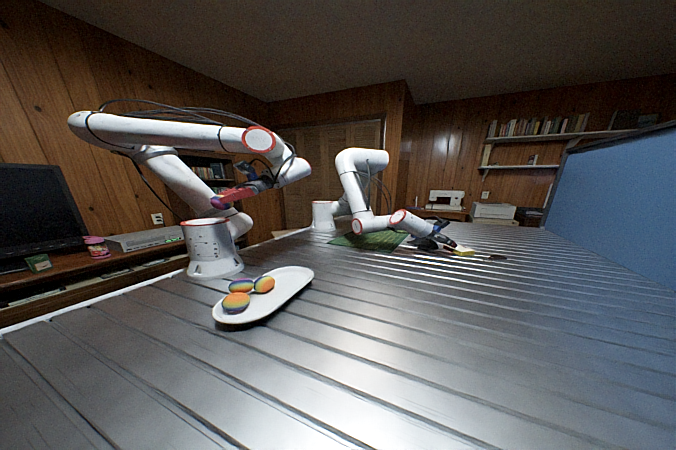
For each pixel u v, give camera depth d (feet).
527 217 6.655
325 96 7.508
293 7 3.801
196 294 1.678
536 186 7.890
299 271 2.013
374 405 0.861
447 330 1.298
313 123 7.958
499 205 7.619
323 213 3.691
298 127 8.336
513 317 1.428
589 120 6.840
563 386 0.948
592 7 3.742
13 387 0.921
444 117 8.331
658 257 1.970
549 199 4.004
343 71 6.016
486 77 6.287
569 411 0.845
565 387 0.944
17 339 1.195
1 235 3.266
